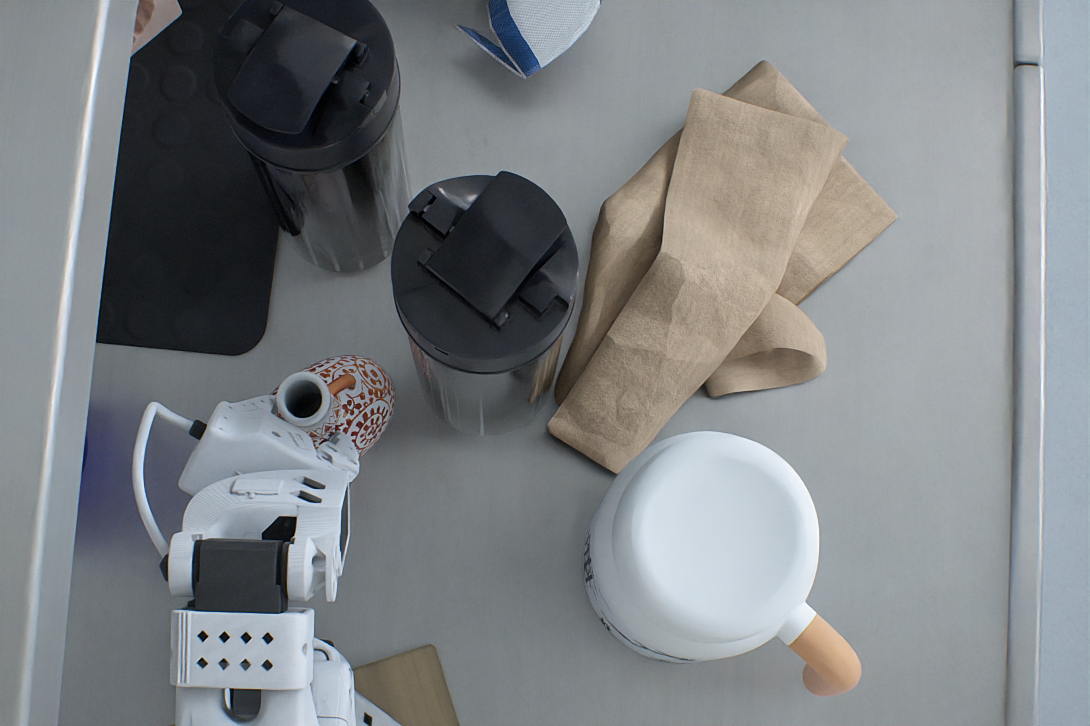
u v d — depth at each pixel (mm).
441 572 886
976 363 918
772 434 907
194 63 928
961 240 931
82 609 874
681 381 885
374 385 833
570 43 901
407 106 931
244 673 638
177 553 644
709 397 909
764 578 733
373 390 831
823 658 762
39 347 354
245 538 676
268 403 784
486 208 676
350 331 907
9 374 353
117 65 383
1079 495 1834
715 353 885
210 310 903
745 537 738
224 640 641
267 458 712
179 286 905
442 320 684
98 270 381
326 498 682
